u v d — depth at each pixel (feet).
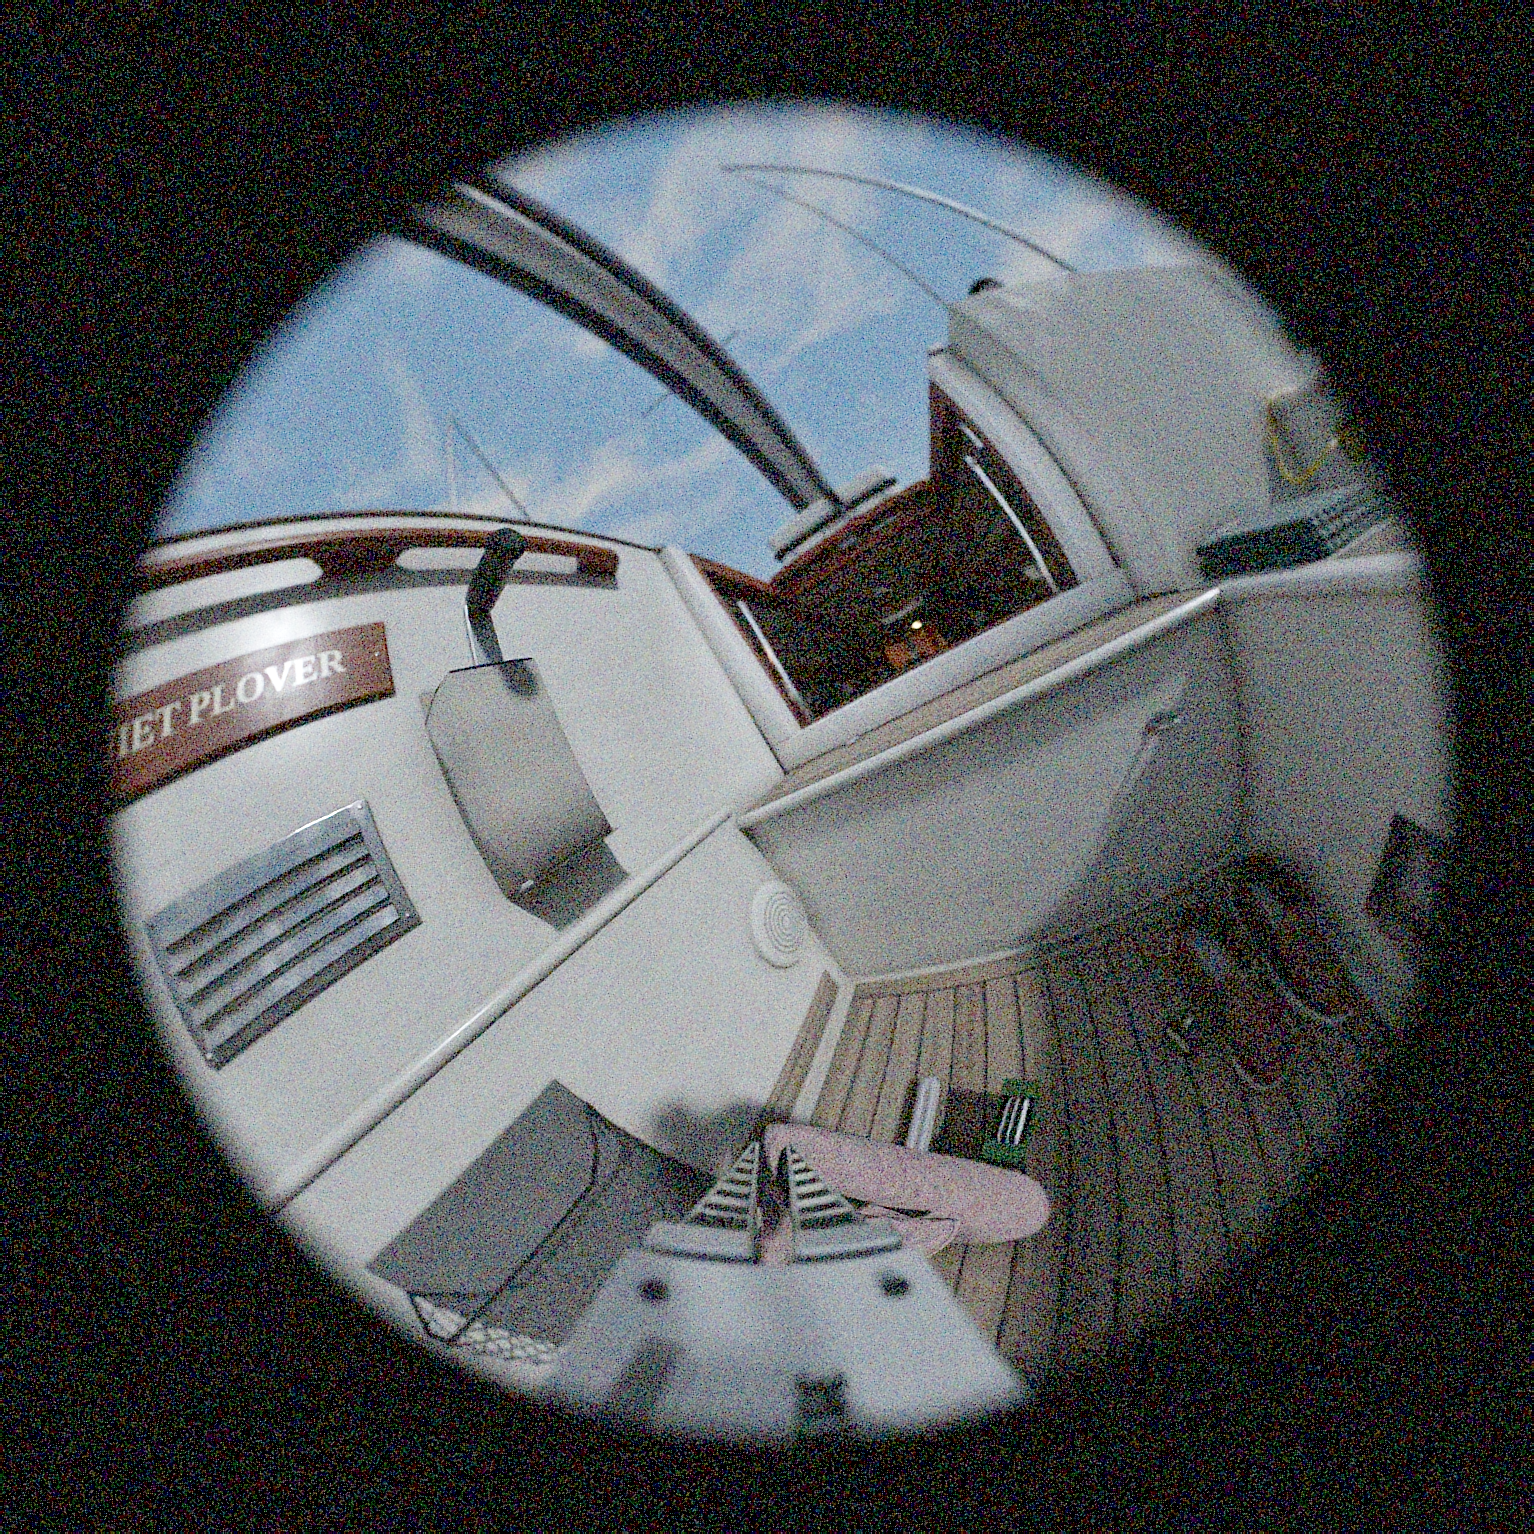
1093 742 1.007
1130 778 0.961
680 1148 0.691
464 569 0.871
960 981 1.467
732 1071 1.055
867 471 3.714
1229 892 0.575
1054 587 1.977
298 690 0.266
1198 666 0.654
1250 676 0.451
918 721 1.575
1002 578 8.966
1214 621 0.541
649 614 1.883
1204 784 0.759
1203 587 0.578
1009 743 1.173
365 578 0.464
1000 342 0.541
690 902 1.341
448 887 0.614
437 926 0.542
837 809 1.595
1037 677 1.033
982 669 1.713
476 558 0.927
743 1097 1.012
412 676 0.654
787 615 5.254
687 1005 1.084
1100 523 1.054
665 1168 0.594
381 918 0.396
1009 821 1.271
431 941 0.508
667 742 1.622
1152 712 0.836
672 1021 0.999
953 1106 0.832
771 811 1.664
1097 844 1.108
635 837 1.258
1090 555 1.161
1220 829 0.735
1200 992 0.425
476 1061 0.437
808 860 1.771
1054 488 1.088
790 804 1.605
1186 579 0.692
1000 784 1.241
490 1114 0.366
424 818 0.614
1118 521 0.909
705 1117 0.843
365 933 0.339
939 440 1.818
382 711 0.547
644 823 1.323
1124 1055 0.538
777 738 2.419
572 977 0.810
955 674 1.792
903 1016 1.464
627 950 1.014
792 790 1.701
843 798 1.562
